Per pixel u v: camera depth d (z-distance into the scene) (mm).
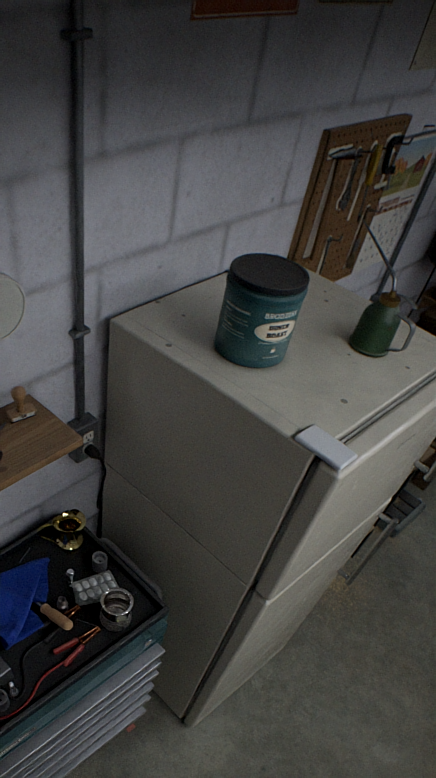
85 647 1302
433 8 988
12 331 951
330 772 2055
